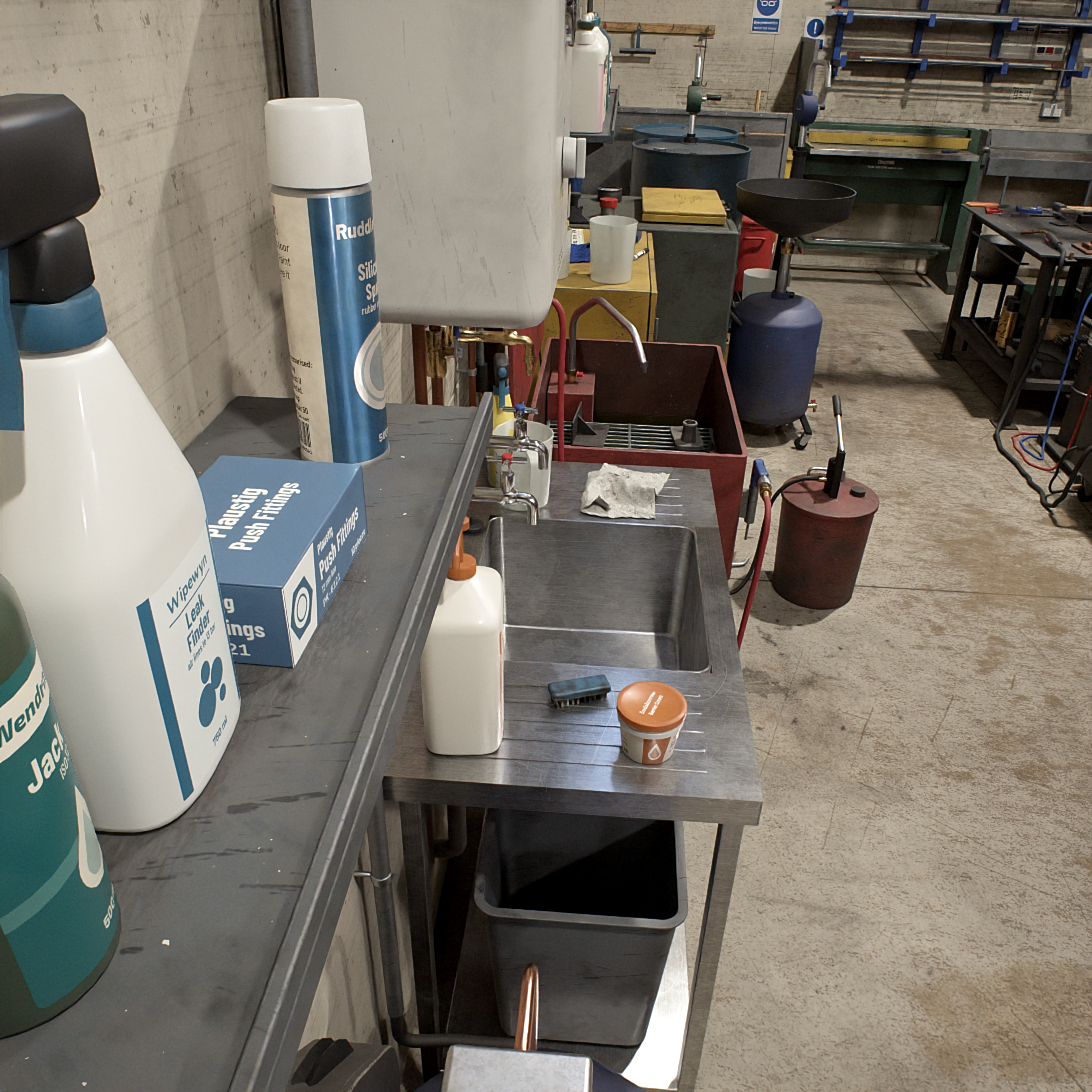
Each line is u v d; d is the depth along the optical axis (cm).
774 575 332.5
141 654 34.8
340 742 43.6
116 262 59.9
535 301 93.4
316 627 51.4
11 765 27.1
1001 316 504.4
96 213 57.2
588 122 273.3
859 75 672.0
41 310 30.6
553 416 277.3
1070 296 533.0
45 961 30.2
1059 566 352.7
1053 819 242.3
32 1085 29.5
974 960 205.7
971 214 689.8
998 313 579.8
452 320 95.0
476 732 126.5
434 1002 153.0
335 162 57.7
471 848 229.7
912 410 484.0
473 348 194.8
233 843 38.3
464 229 89.9
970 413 482.8
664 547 188.3
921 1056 186.5
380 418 68.1
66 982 31.2
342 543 54.8
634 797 124.0
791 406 427.7
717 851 130.5
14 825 27.7
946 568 349.3
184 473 37.4
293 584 47.2
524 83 83.1
